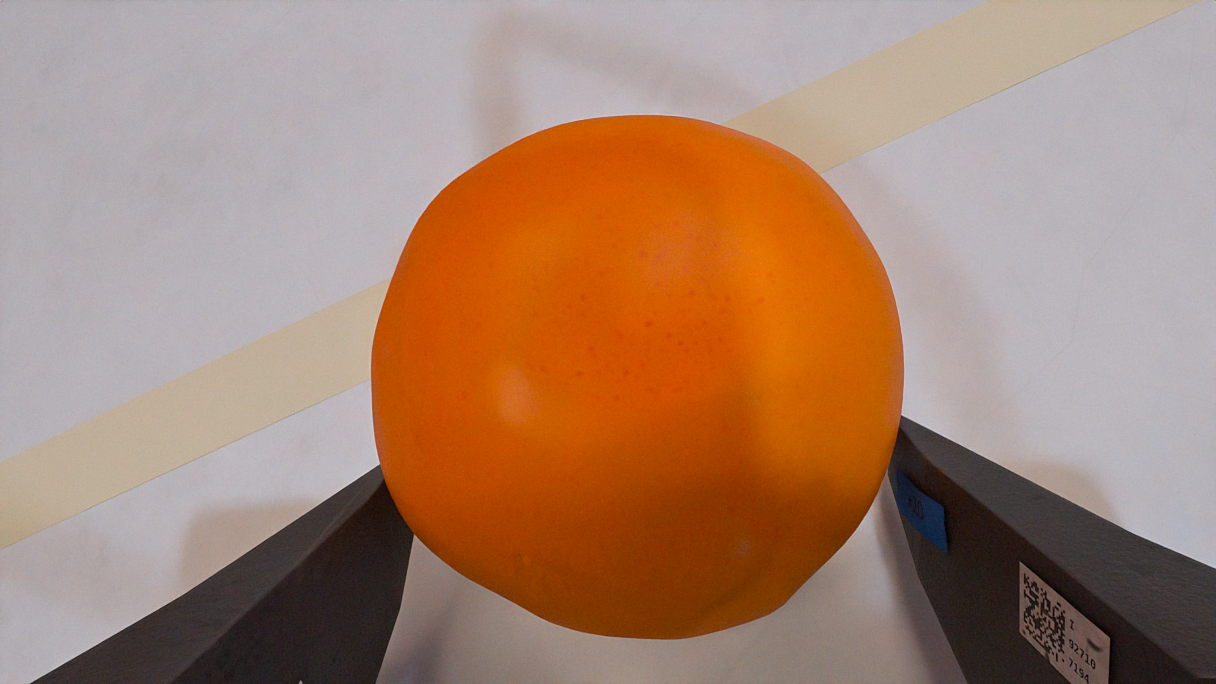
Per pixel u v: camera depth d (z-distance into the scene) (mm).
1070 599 69
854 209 135
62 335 162
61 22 195
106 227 169
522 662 122
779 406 83
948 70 140
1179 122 128
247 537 139
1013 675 81
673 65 152
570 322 86
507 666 123
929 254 130
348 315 149
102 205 172
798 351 85
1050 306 123
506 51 162
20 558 147
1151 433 114
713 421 82
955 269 128
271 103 171
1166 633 60
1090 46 136
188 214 166
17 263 172
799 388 84
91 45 190
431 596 129
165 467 147
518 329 85
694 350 85
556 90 156
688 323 86
